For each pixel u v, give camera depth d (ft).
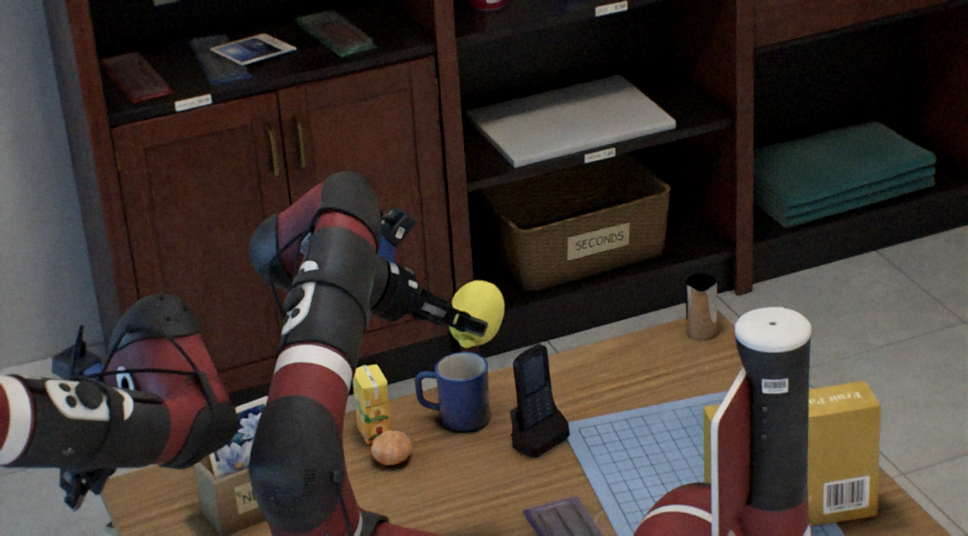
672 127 15.589
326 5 15.125
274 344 15.012
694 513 7.739
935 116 17.406
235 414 7.650
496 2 14.833
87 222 14.937
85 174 14.435
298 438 7.470
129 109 13.798
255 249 8.626
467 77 15.869
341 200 8.274
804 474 7.675
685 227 16.597
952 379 15.218
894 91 17.524
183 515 10.084
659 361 11.001
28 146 14.843
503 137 15.508
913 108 17.684
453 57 14.462
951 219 17.049
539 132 15.542
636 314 16.230
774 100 17.085
